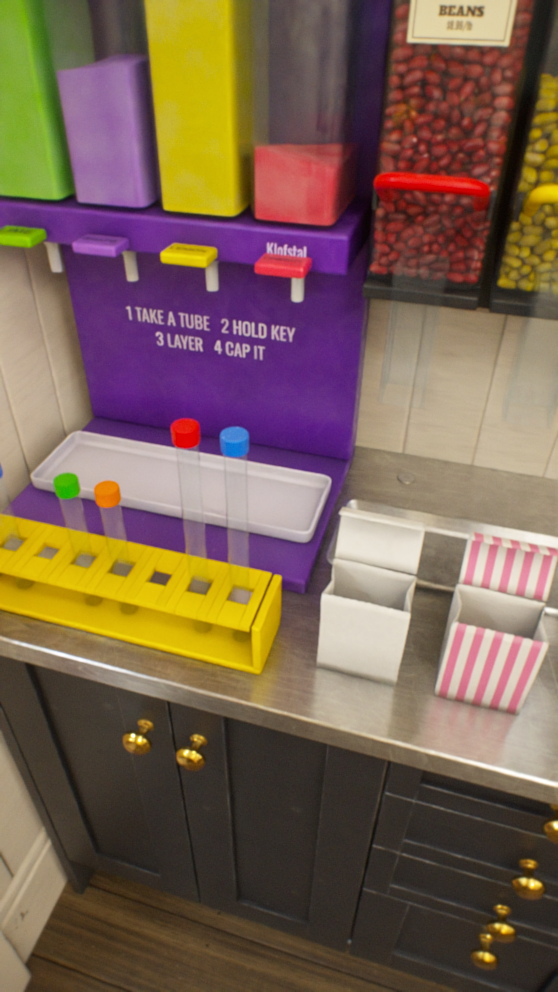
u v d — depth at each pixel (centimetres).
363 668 60.5
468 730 57.1
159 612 66.3
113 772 86.3
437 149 51.1
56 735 84.5
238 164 56.7
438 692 59.6
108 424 91.5
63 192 62.5
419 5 45.6
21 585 69.0
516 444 85.0
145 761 80.0
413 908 83.5
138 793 88.0
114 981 108.9
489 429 84.9
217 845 88.9
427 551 74.7
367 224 63.6
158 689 61.7
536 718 58.1
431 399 84.7
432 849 73.2
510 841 67.7
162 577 71.2
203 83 52.4
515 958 85.8
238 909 101.1
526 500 82.4
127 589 60.8
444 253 55.5
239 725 70.5
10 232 62.1
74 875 113.8
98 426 91.0
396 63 48.8
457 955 90.3
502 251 56.2
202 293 76.5
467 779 56.3
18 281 77.5
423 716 58.2
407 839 73.8
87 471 82.3
